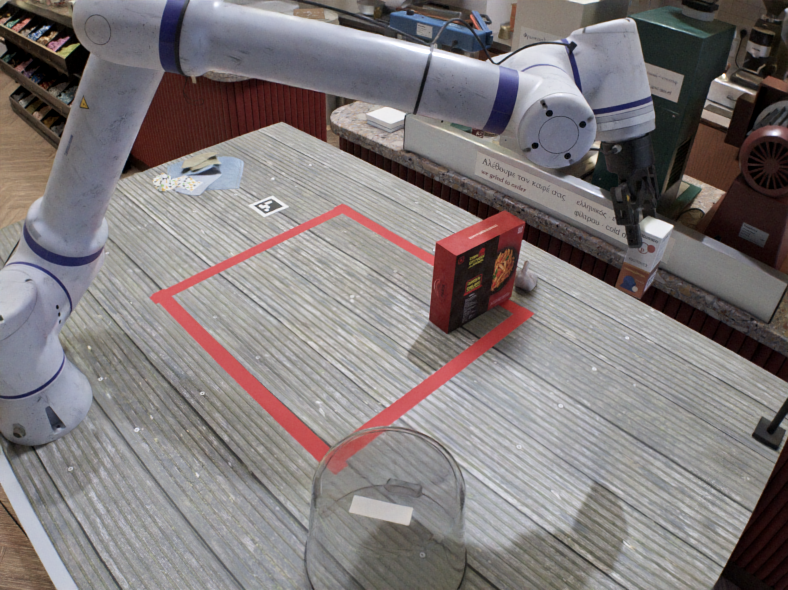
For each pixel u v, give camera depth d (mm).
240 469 1018
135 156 3704
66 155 907
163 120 3177
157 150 3404
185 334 1280
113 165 940
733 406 1157
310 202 1732
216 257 1506
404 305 1382
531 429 1109
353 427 1102
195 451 1042
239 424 1096
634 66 791
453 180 1800
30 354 947
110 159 924
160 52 666
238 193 1763
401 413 1132
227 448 1052
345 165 1922
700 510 966
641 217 1429
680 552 903
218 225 1623
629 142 835
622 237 1494
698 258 1363
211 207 1697
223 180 1822
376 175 1874
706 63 1309
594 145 1970
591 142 712
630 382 1209
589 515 964
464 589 861
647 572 878
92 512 928
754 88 2521
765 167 1235
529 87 712
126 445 1042
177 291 1394
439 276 1249
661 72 1328
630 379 1216
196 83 2724
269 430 1088
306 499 978
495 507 976
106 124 870
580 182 1542
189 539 906
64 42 3306
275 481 1003
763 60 2533
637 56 792
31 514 915
